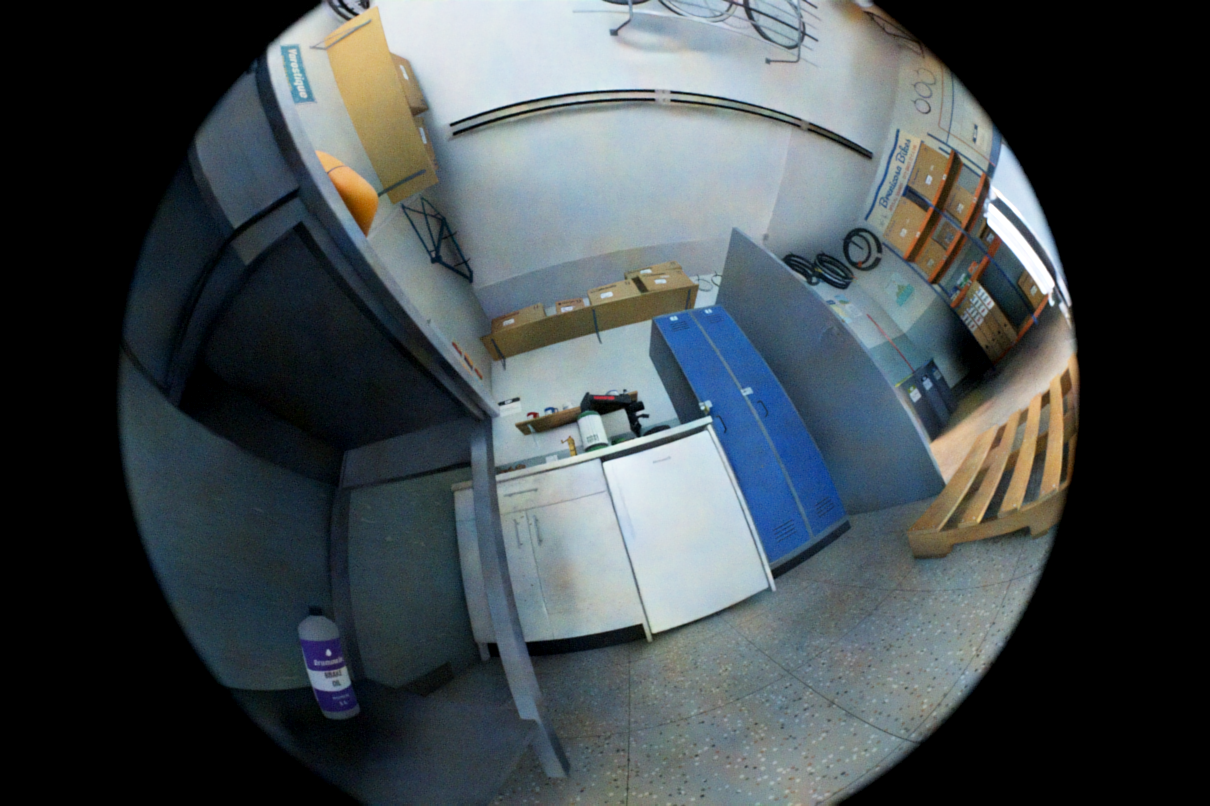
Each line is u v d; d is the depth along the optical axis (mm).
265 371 239
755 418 1281
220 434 160
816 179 1633
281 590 191
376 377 372
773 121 1157
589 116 1160
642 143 1390
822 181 1643
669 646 635
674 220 2046
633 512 999
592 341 2300
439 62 544
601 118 1185
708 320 1694
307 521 358
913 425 600
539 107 1003
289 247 142
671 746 179
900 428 675
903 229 1274
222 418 171
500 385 2156
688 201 1886
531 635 747
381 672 295
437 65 558
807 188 1746
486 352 2240
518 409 2004
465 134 1059
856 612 319
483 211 1599
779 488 1061
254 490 233
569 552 935
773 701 205
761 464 1142
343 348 295
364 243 207
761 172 1630
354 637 281
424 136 772
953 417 917
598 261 2297
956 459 495
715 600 756
